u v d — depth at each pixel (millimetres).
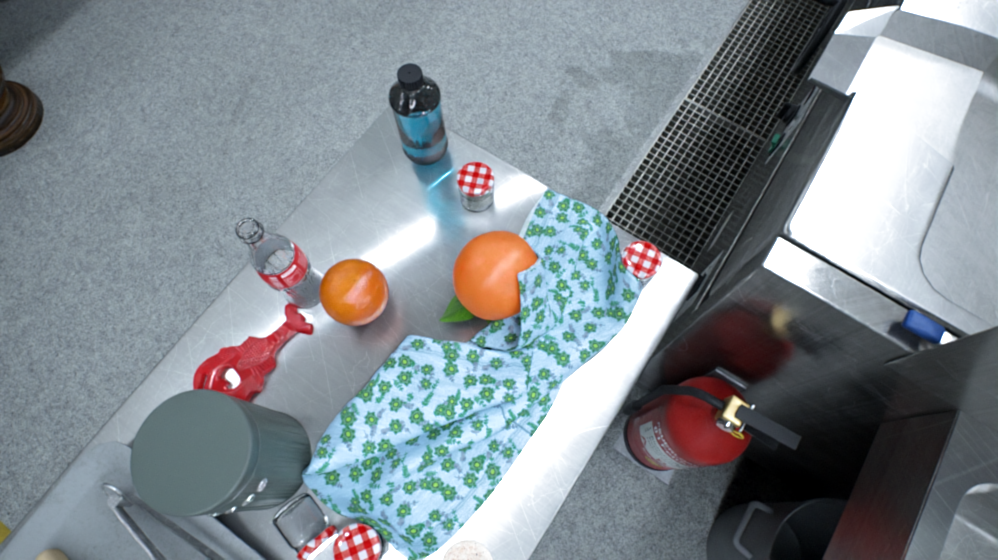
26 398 1473
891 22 798
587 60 1876
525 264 581
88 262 1615
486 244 582
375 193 719
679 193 1700
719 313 796
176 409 469
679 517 1372
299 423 613
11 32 1935
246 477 457
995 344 511
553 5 1965
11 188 1705
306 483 584
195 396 473
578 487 1397
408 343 633
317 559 568
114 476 593
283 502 584
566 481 595
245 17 1949
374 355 644
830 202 670
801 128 1069
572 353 620
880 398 721
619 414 1461
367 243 694
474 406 592
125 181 1712
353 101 1817
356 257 688
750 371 891
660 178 1738
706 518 1371
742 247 849
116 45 1908
